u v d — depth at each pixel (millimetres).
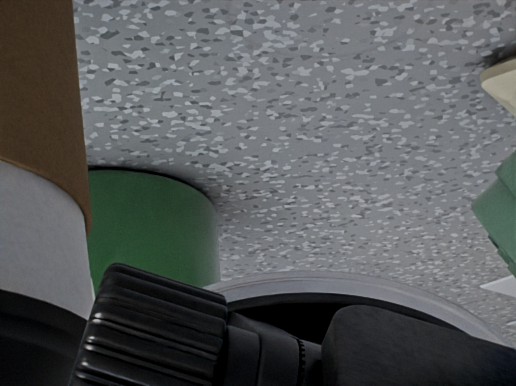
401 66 278
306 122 307
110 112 295
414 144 324
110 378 77
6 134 147
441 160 337
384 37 263
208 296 85
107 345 77
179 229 329
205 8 247
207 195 355
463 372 81
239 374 81
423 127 313
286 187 352
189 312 81
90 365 76
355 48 268
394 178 349
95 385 76
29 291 141
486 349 86
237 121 304
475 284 467
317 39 263
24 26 159
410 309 112
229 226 383
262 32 259
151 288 83
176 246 326
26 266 142
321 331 112
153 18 250
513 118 310
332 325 82
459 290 474
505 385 81
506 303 500
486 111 305
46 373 143
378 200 366
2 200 144
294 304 111
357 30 260
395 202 369
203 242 337
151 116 299
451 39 265
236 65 274
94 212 320
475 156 335
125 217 321
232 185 348
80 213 164
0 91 150
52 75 162
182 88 284
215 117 301
